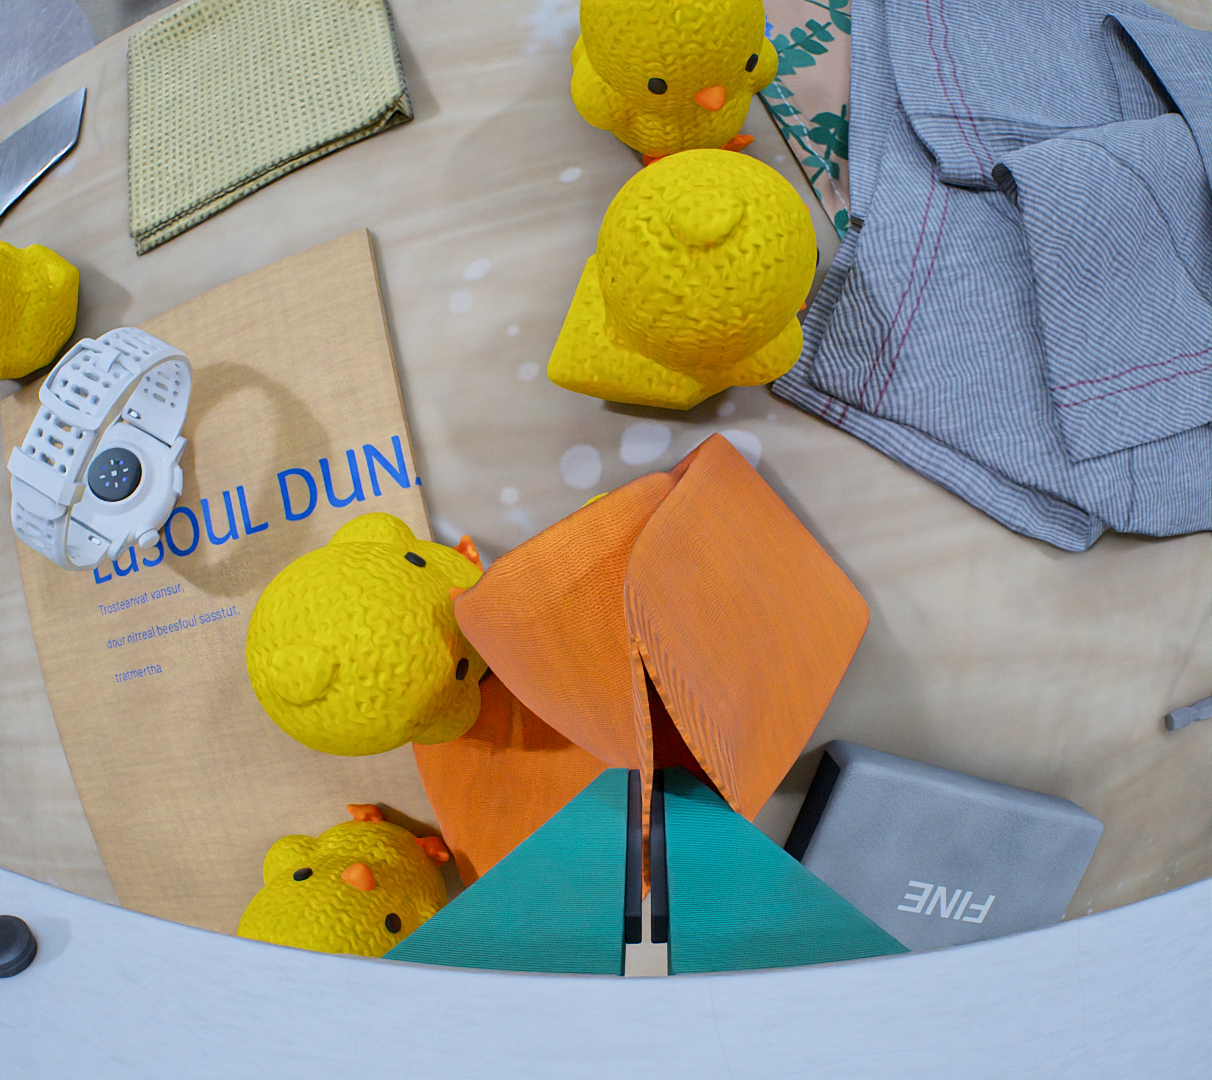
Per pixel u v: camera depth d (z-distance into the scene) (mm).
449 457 210
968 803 179
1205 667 196
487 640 140
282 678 132
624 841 90
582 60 175
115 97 216
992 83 183
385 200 210
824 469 204
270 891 155
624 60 151
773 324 149
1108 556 199
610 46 150
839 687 205
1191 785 197
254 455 209
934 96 184
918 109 184
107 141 217
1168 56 157
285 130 208
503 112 207
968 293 185
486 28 207
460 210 209
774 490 205
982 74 185
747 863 84
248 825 212
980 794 180
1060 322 177
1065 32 185
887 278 186
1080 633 200
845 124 200
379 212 210
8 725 224
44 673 217
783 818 207
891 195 185
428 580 153
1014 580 201
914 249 183
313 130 207
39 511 145
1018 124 177
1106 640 199
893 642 204
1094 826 176
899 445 199
